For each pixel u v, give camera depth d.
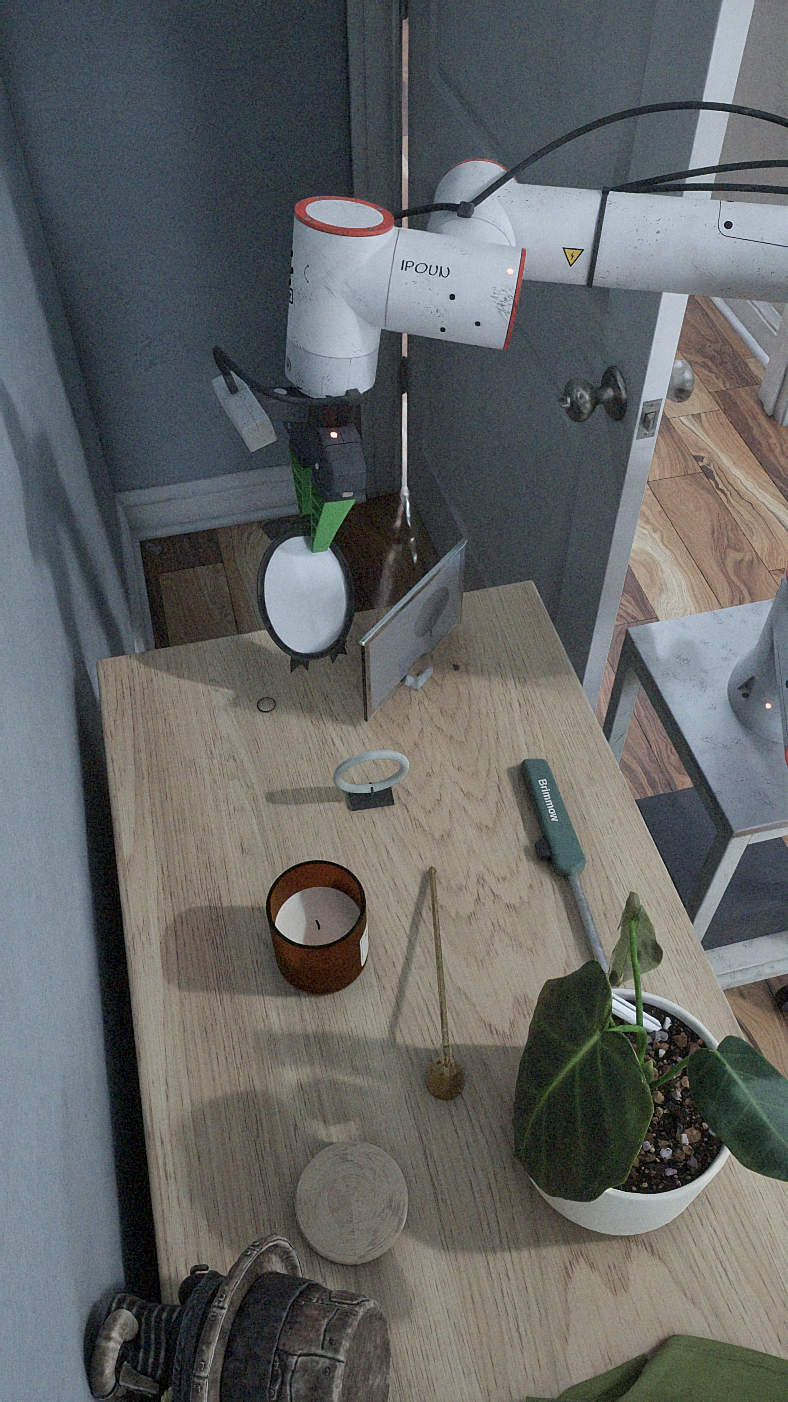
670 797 1.707
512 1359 0.768
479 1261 0.807
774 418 2.817
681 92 1.079
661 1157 0.746
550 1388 0.757
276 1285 0.683
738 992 1.843
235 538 2.552
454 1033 0.916
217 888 1.004
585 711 1.129
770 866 1.629
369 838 1.036
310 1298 0.676
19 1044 0.657
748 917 1.593
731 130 2.941
